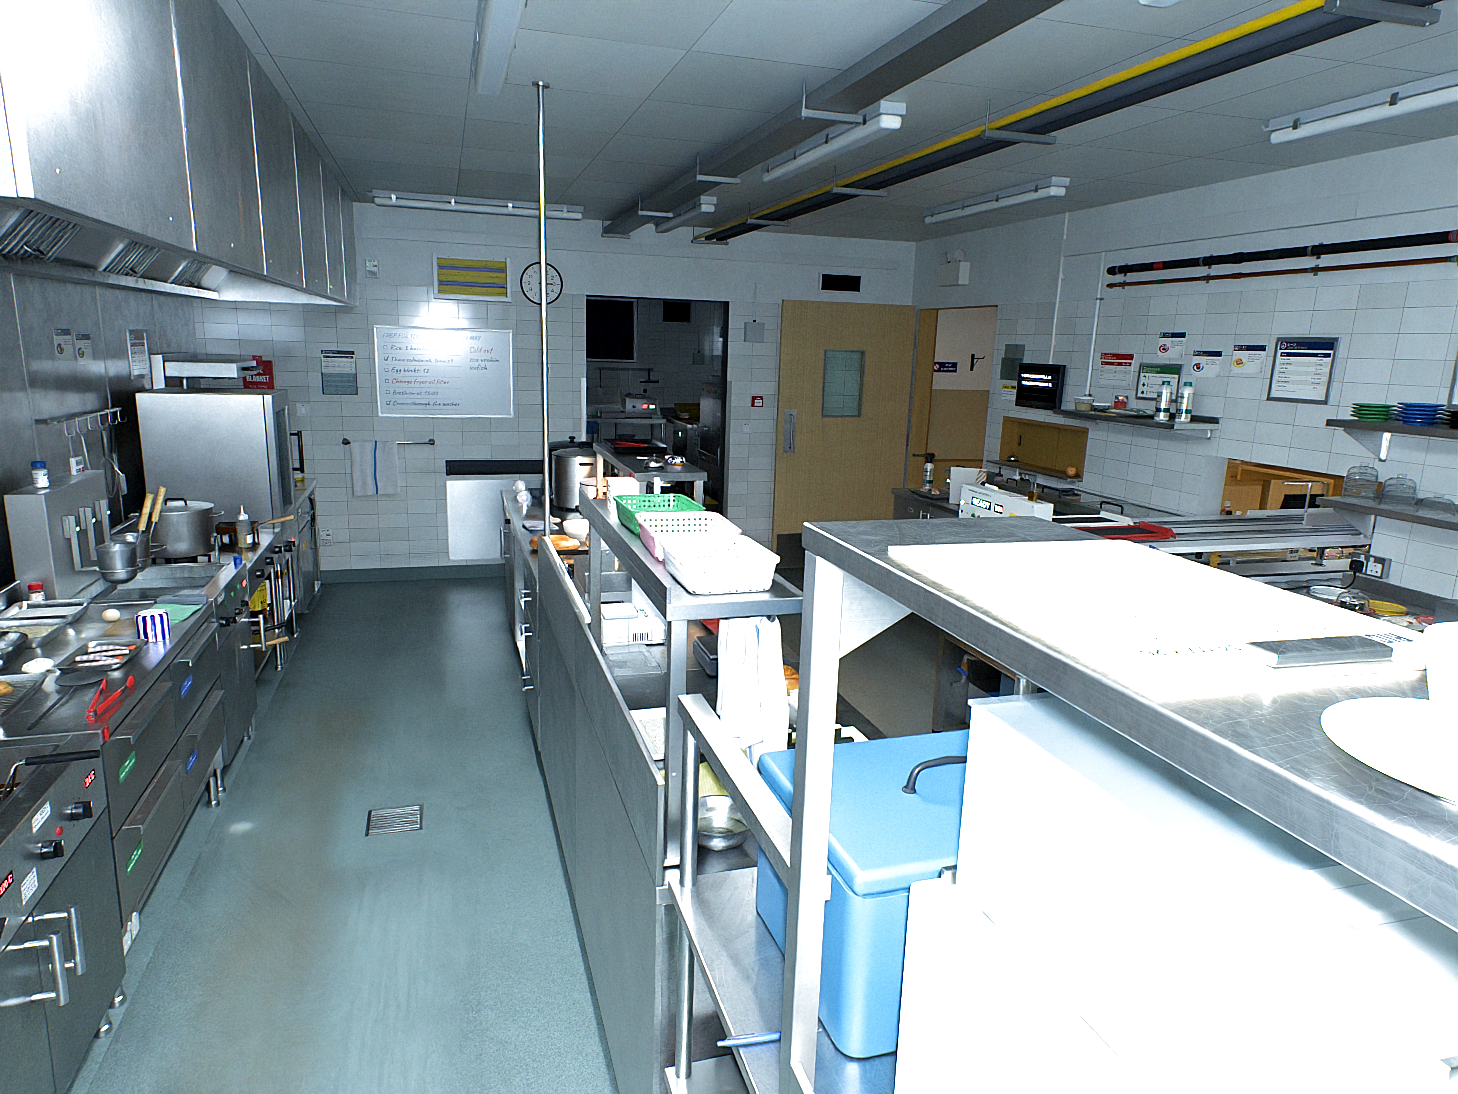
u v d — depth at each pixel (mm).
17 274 3554
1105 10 2302
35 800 1957
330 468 6476
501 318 6590
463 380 6601
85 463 4134
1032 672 543
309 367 6299
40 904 1948
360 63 2960
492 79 2764
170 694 2866
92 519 3513
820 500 7437
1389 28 2393
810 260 7119
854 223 6362
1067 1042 744
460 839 3338
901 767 1405
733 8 2356
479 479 6787
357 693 4648
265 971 2634
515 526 4647
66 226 3413
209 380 6143
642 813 1711
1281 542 3935
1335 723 401
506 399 6716
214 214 2295
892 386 7405
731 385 7190
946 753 1459
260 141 2949
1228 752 409
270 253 3037
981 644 594
